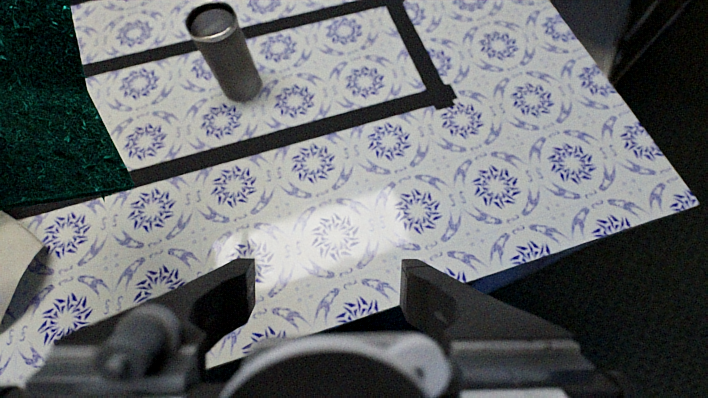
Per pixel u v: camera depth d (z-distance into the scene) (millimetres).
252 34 485
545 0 494
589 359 965
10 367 333
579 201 380
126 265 367
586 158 399
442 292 151
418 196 388
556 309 1016
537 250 361
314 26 487
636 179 388
